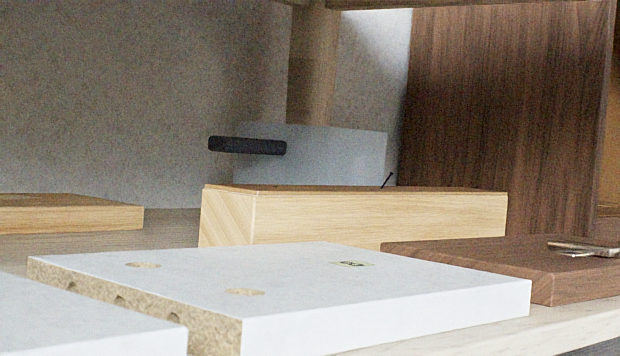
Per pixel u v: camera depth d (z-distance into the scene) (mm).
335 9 943
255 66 990
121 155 863
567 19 1030
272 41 1006
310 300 331
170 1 892
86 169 834
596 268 499
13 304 283
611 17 1002
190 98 923
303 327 310
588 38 1013
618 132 1717
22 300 290
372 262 448
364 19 1128
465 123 1118
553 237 666
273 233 504
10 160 775
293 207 516
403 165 1179
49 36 793
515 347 388
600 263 524
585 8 1016
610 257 561
